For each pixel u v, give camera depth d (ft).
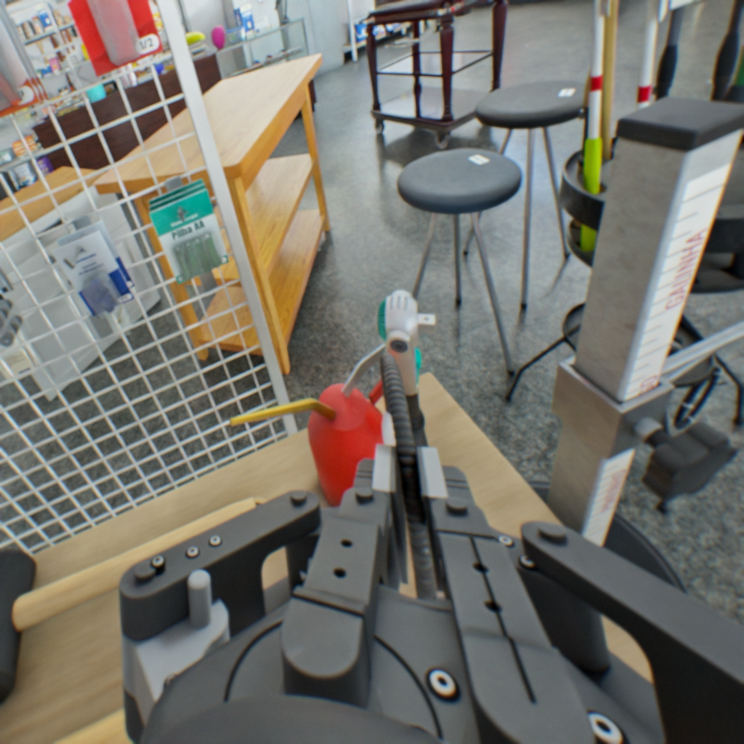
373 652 0.207
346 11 18.723
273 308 4.700
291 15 16.959
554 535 0.267
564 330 3.415
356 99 13.534
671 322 0.716
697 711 0.187
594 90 2.455
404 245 6.427
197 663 0.213
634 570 0.237
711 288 2.366
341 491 1.097
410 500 0.424
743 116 0.544
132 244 6.857
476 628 0.192
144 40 1.476
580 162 2.848
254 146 3.705
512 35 13.694
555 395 0.936
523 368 3.702
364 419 1.043
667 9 11.017
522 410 3.838
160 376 5.806
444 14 7.282
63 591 1.162
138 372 6.027
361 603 0.206
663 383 0.795
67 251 1.648
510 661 0.166
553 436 3.577
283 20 12.509
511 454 3.570
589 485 0.946
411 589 1.006
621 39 10.360
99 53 1.458
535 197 6.340
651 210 0.626
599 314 0.773
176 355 6.060
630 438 0.832
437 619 0.223
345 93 14.546
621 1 12.866
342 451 1.053
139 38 1.468
